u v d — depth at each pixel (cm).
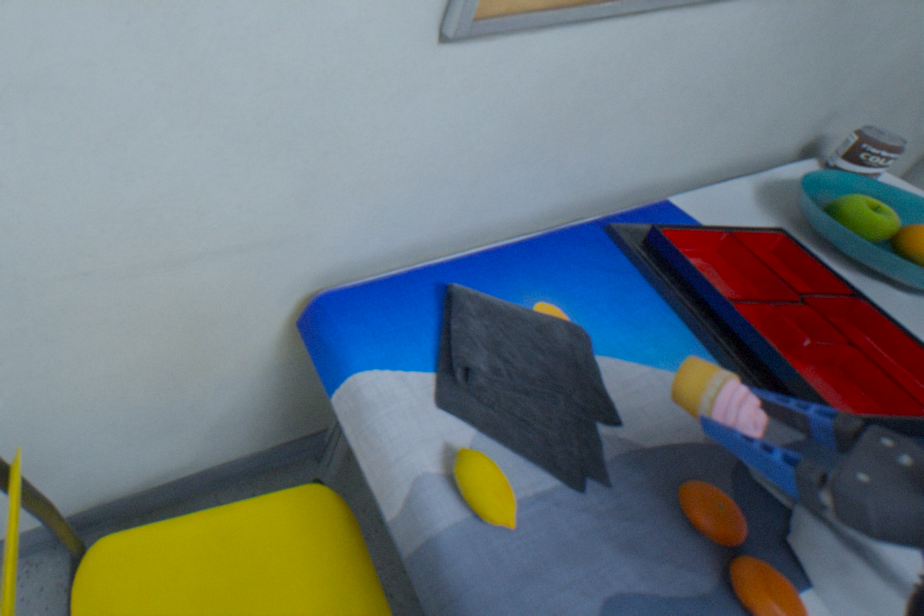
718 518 53.8
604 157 87.0
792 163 110.4
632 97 79.8
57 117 52.3
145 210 62.8
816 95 96.9
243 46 54.2
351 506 110.3
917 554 53.9
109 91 52.4
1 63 47.5
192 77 54.4
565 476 58.6
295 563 71.5
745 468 60.3
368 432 65.2
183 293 73.8
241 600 68.3
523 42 66.1
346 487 113.1
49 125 52.5
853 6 84.1
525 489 58.4
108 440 90.0
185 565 71.2
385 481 61.7
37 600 97.9
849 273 83.0
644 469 60.1
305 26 55.1
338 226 75.9
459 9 57.4
